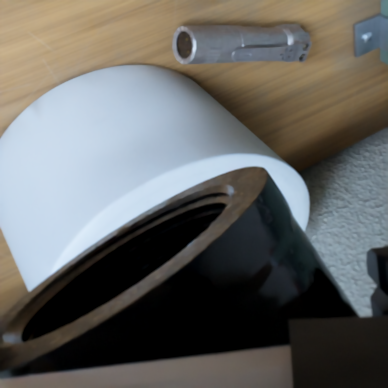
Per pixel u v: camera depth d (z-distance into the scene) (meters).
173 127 0.315
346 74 0.478
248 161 0.307
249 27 0.388
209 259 0.080
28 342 0.085
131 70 0.365
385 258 0.101
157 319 0.076
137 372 0.056
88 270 0.120
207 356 0.058
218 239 0.081
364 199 0.488
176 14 0.371
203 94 0.372
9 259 0.412
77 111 0.334
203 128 0.319
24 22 0.327
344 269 0.440
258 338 0.081
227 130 0.325
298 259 0.091
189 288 0.078
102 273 0.121
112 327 0.075
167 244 0.123
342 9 0.437
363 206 0.483
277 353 0.057
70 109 0.337
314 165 0.526
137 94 0.341
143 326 0.076
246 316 0.081
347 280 0.432
